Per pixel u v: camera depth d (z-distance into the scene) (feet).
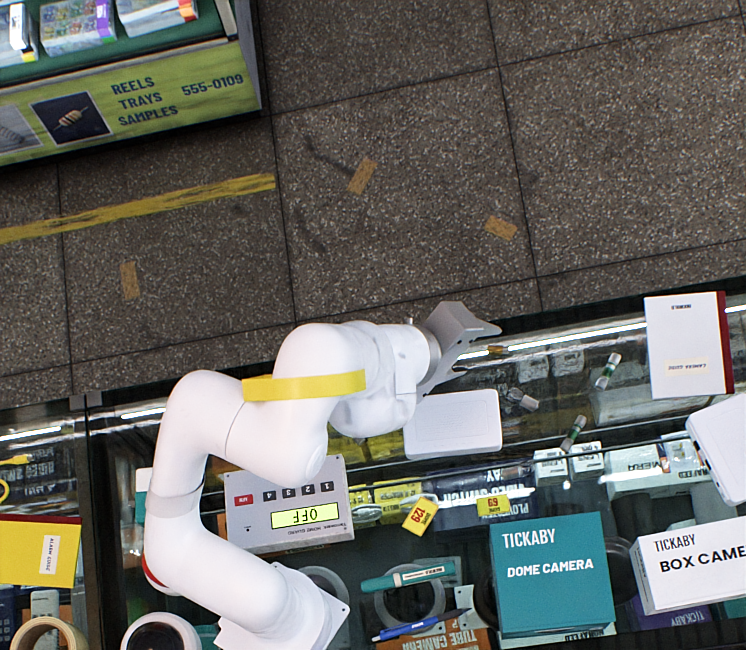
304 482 3.245
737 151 7.778
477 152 8.141
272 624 3.722
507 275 7.894
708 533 3.978
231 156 8.512
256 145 8.492
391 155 8.264
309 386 3.060
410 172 8.206
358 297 8.068
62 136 8.319
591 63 8.126
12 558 4.712
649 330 4.413
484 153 8.129
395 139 8.286
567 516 4.001
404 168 8.221
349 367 3.102
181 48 7.521
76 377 8.351
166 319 8.316
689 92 7.937
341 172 8.310
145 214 8.539
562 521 4.001
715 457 4.189
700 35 8.016
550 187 7.977
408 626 4.323
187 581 3.606
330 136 8.392
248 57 7.890
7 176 8.849
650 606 4.045
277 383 3.081
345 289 8.101
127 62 7.586
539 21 8.276
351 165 8.307
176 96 8.010
